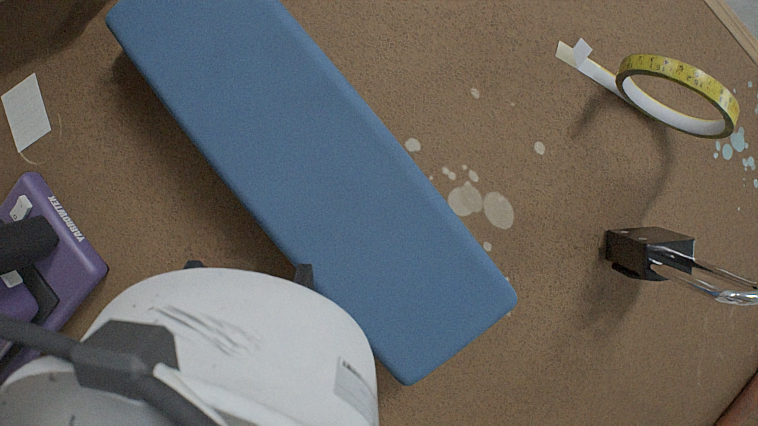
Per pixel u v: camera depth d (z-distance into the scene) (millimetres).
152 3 242
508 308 266
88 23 289
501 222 310
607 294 317
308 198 256
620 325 321
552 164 306
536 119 302
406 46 296
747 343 327
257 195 255
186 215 307
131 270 311
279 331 89
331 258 260
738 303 176
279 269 312
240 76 248
